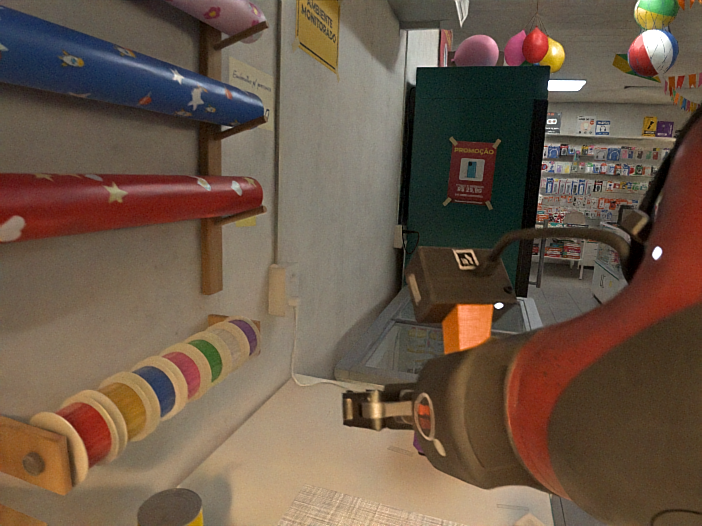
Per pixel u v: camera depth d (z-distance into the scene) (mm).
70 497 531
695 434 116
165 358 568
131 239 596
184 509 534
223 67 755
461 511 692
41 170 462
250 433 884
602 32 4159
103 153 537
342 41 1294
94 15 501
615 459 138
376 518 669
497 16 3949
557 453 163
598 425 144
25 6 423
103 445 446
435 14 1842
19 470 421
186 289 721
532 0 3542
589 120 7534
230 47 768
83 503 551
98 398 471
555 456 164
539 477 190
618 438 137
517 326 2043
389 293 2300
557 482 177
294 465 791
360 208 1642
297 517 664
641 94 6732
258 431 892
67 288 507
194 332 752
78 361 530
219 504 685
